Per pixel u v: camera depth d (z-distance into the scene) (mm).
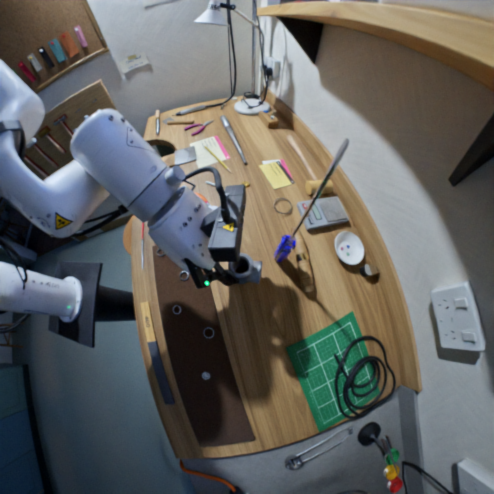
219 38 415
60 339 1063
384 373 257
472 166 80
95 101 477
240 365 295
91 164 122
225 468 208
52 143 522
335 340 299
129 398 926
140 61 414
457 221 135
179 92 627
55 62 239
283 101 538
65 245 1441
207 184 450
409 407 196
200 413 253
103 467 589
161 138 553
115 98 524
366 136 271
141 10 229
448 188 139
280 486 178
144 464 670
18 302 154
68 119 474
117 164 131
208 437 230
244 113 578
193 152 496
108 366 1017
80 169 138
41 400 764
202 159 489
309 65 311
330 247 376
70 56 252
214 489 178
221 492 174
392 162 234
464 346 110
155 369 285
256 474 198
